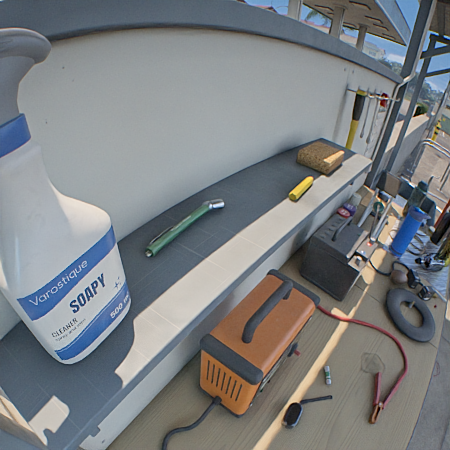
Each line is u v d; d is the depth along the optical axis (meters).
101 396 0.235
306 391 0.752
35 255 0.145
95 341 0.241
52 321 0.187
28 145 0.102
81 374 0.243
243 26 0.148
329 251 0.776
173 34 0.143
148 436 0.699
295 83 0.313
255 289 0.599
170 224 0.329
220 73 0.220
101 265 0.194
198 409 0.730
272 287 0.600
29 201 0.123
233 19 0.135
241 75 0.240
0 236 0.135
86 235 0.166
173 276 0.290
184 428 0.686
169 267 0.296
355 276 0.772
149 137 0.239
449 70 0.659
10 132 0.085
